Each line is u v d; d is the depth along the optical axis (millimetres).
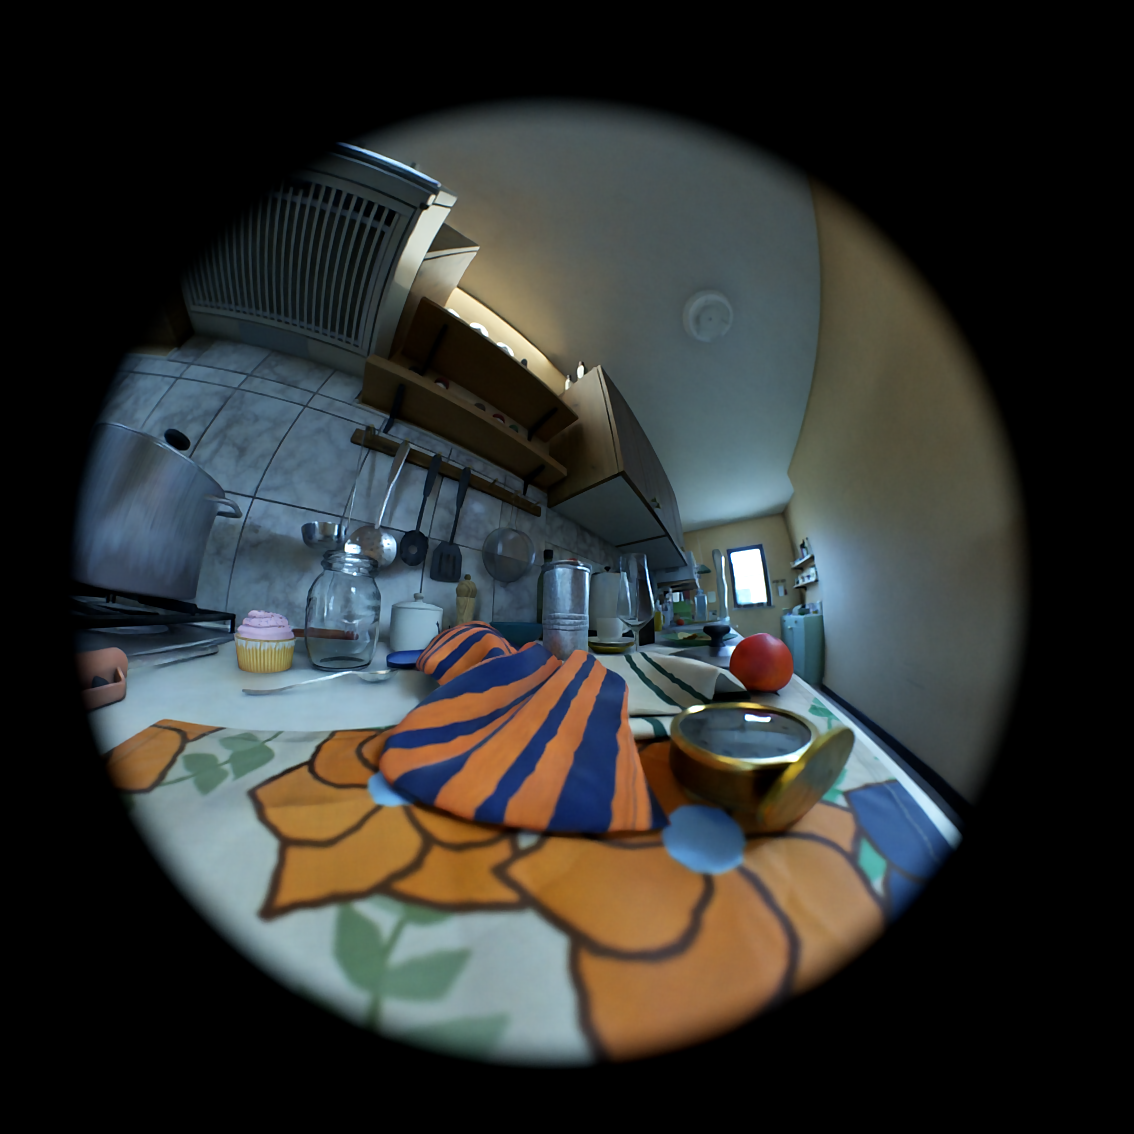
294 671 103
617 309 609
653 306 546
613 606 567
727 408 1082
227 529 113
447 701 84
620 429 593
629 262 335
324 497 259
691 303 455
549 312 662
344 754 50
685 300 455
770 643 109
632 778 51
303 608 226
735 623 2785
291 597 211
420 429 409
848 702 592
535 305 619
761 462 1511
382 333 206
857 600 653
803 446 988
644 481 702
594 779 53
